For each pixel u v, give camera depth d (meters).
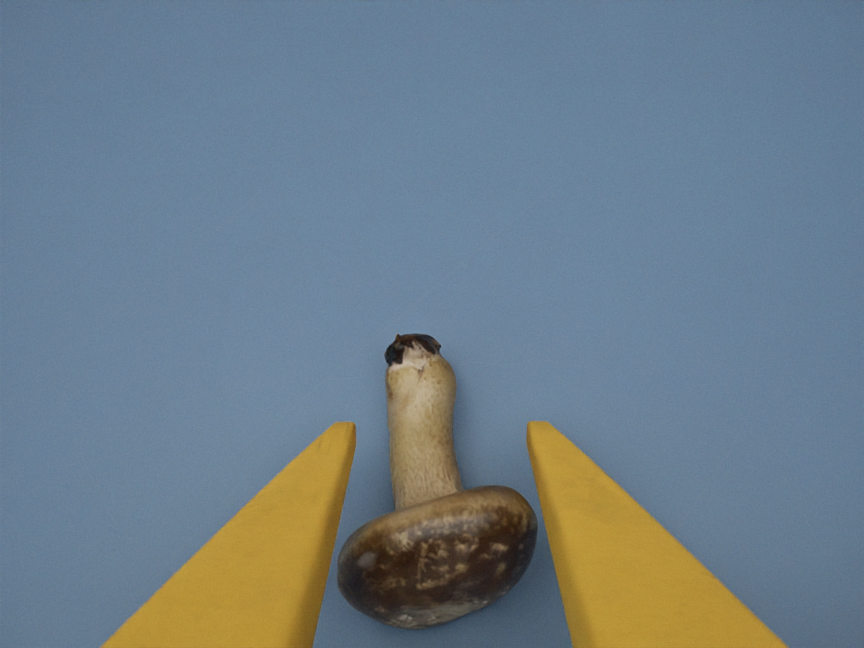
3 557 0.149
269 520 0.104
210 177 0.191
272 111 0.201
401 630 0.139
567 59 0.204
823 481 0.148
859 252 0.171
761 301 0.167
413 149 0.192
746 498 0.147
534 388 0.160
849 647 0.134
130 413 0.162
